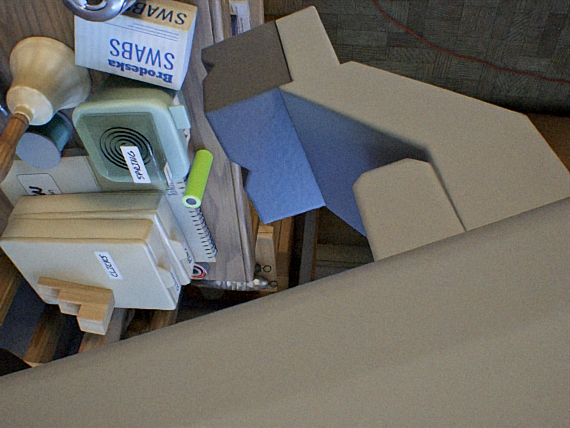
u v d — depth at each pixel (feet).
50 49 1.546
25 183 2.003
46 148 1.715
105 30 1.361
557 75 3.951
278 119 0.183
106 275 1.983
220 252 2.294
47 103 1.522
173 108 1.461
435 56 3.963
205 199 2.044
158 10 1.373
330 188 0.197
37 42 1.539
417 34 3.841
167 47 1.387
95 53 1.419
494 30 3.739
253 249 2.410
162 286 2.000
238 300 4.792
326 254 5.729
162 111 1.450
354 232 5.625
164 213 1.957
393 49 3.958
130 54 1.413
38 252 1.915
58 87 1.559
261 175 0.200
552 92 4.073
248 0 2.463
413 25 3.789
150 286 2.009
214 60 0.200
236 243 2.234
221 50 0.204
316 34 0.188
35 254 1.928
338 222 5.528
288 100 0.173
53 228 1.903
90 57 1.430
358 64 0.166
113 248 1.844
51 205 1.987
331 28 3.879
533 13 3.598
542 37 3.728
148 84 1.529
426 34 3.832
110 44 1.394
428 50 3.931
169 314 3.328
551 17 3.600
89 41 1.391
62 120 1.774
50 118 1.570
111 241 1.833
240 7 2.424
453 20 3.721
